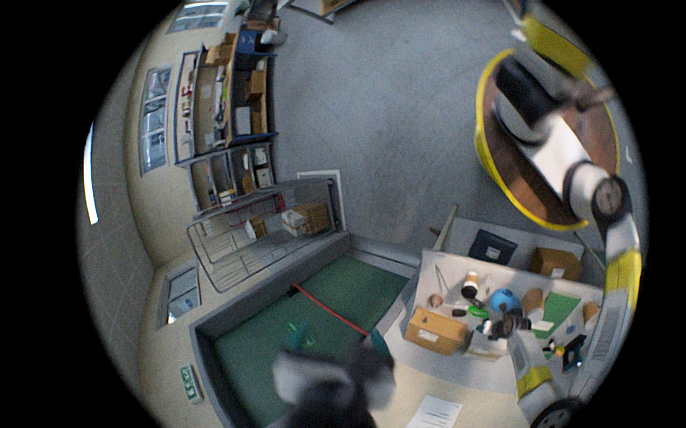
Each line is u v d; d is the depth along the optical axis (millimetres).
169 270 1318
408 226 1627
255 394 522
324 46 1238
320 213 1975
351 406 59
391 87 1148
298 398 76
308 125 1919
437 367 606
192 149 1482
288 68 1699
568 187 176
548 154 205
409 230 1637
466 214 1227
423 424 319
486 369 490
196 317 806
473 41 525
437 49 742
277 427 278
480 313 569
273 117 2349
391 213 1694
